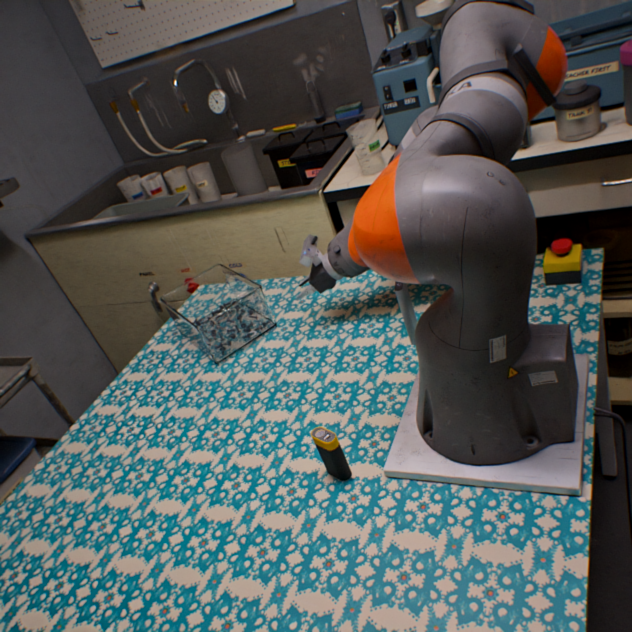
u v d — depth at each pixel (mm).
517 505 877
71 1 2193
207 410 1309
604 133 1335
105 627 940
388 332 1326
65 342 2303
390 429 1081
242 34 2060
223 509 1057
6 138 2126
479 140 863
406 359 1228
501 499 893
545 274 1261
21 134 2177
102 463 1279
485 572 811
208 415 1293
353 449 1070
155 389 1448
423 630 776
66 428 2296
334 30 1934
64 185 2327
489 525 865
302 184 1937
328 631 816
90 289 2225
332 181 1657
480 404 894
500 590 786
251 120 2237
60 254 2163
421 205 759
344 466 1001
